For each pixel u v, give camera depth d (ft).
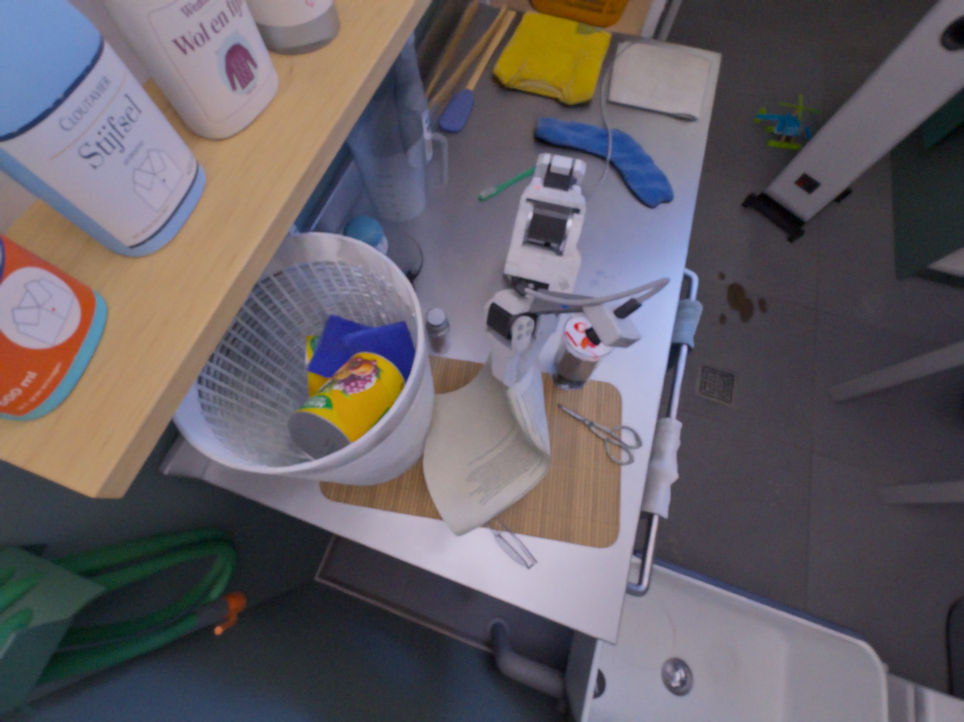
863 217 6.040
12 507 1.185
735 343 5.296
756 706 2.877
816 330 5.362
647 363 2.064
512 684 3.301
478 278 2.251
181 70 0.908
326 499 1.828
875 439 4.835
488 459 1.736
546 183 1.424
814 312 5.460
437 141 2.631
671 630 3.049
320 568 4.143
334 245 1.270
